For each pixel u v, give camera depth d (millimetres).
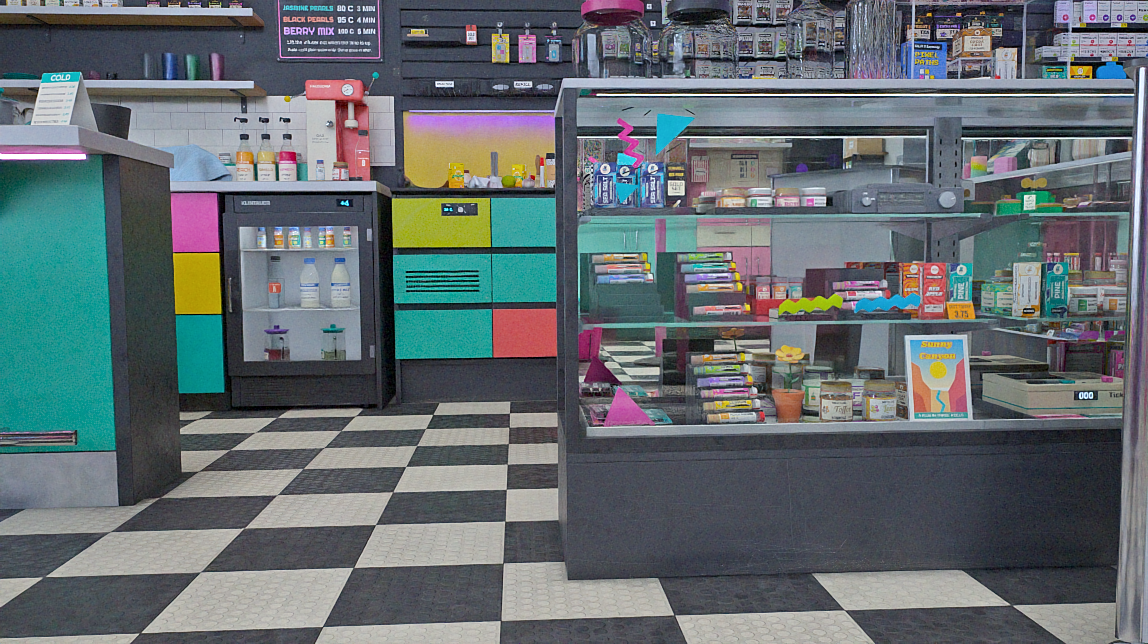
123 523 2222
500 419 3568
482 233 3880
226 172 3932
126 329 2347
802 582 1785
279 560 1940
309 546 2032
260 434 3311
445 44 4247
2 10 3982
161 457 2563
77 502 2369
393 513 2284
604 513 1799
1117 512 1862
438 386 3986
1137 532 1280
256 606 1687
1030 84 1788
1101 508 1859
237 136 4258
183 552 1999
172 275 2661
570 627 1579
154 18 4088
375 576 1838
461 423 3491
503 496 2435
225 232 3712
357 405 3931
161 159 2575
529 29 4288
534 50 4255
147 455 2467
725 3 1931
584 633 1554
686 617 1618
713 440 1802
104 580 1832
